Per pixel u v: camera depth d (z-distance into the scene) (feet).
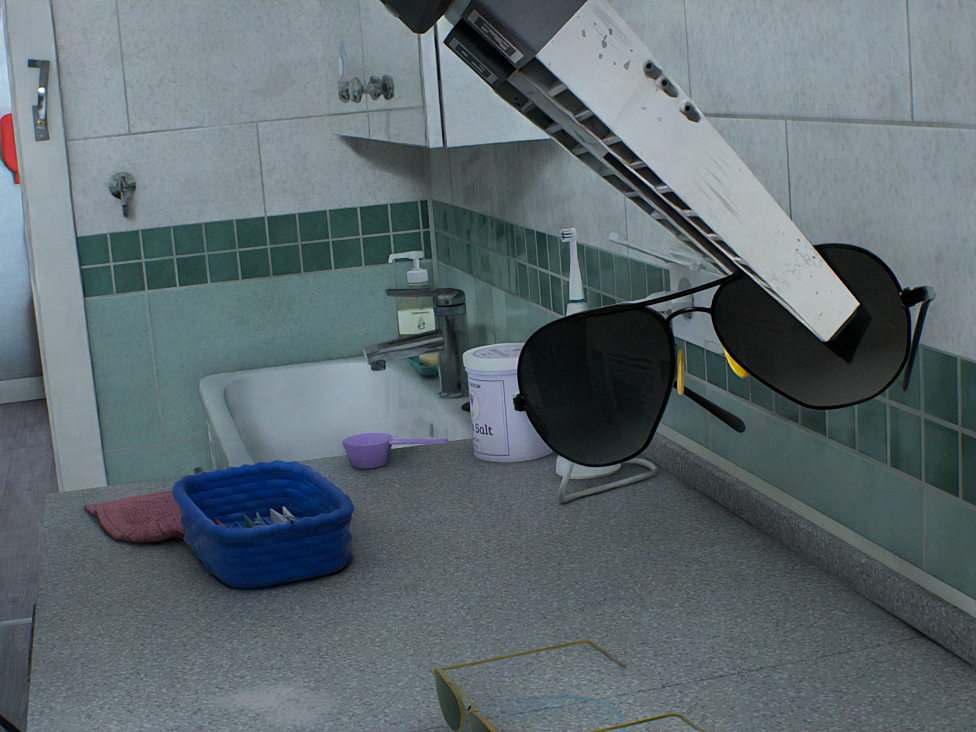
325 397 8.141
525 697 3.321
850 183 3.674
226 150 8.017
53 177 7.780
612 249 5.479
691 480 4.818
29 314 22.628
